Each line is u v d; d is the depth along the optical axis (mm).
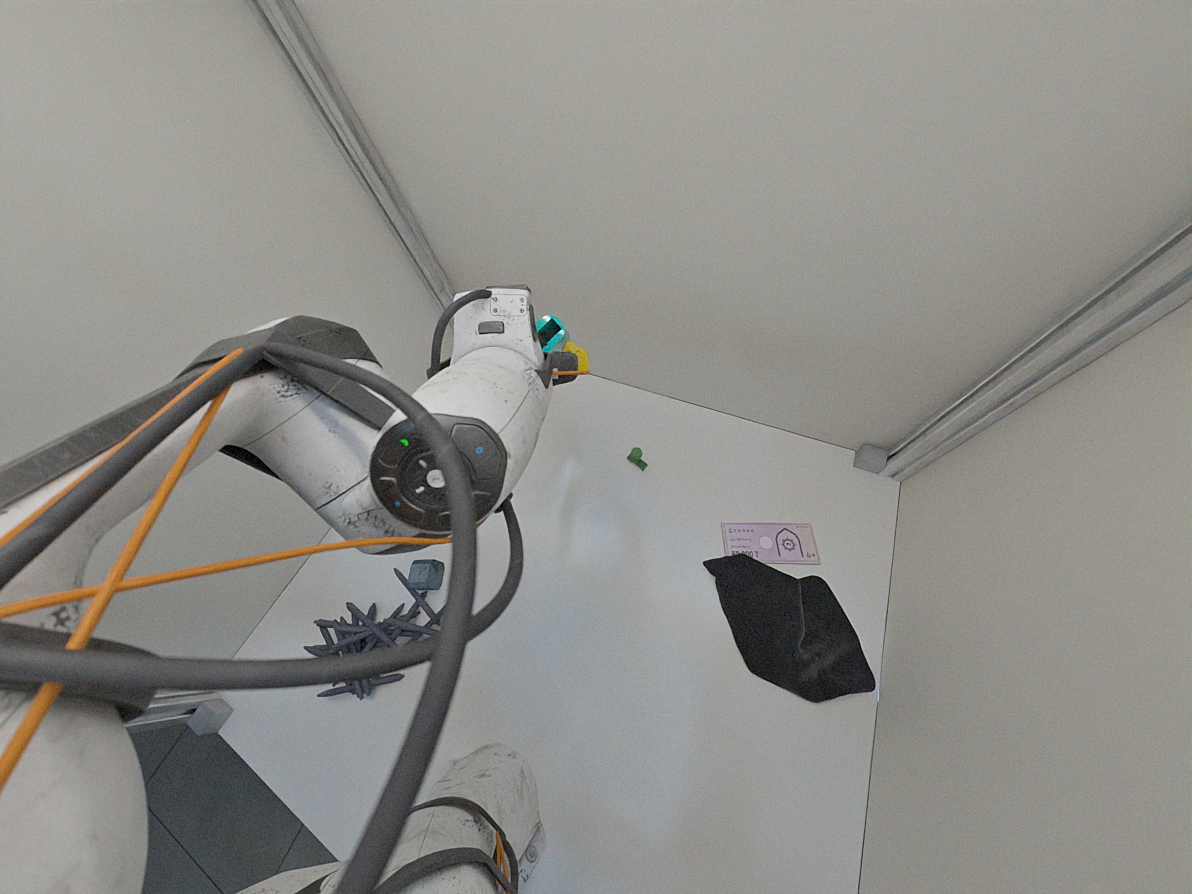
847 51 322
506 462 205
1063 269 379
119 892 104
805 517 698
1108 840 264
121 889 105
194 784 1242
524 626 680
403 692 658
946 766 408
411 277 831
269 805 1182
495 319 307
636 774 557
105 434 147
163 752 1304
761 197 444
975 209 370
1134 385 350
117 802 110
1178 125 282
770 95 367
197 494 602
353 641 647
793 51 336
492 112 502
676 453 802
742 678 593
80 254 431
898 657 543
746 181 437
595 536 741
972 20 283
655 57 381
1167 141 290
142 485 153
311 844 1118
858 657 580
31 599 105
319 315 683
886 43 310
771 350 628
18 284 402
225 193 523
